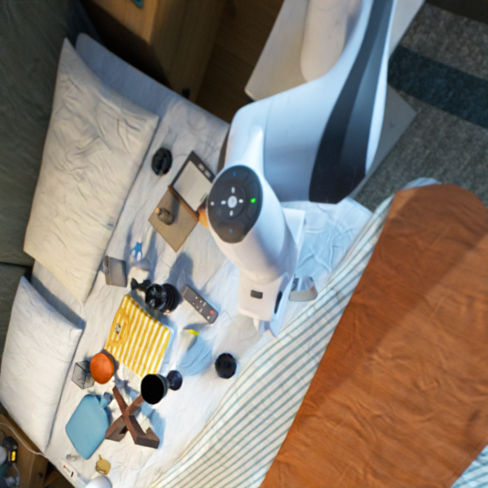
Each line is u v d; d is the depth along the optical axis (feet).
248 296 1.412
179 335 3.478
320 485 3.037
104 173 2.861
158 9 2.675
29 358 4.061
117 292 3.645
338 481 2.941
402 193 2.112
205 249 3.057
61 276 3.573
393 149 3.324
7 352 4.314
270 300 1.357
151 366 3.600
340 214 2.435
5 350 4.377
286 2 2.344
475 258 1.980
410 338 2.300
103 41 3.365
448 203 1.991
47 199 3.192
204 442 3.392
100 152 2.792
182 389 3.667
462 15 2.931
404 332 2.307
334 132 0.807
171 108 2.728
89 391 4.311
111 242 3.471
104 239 3.295
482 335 2.073
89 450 4.441
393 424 2.557
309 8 2.140
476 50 2.943
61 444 4.917
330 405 2.769
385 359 2.436
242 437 3.263
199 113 2.655
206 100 4.001
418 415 2.438
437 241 2.023
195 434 3.771
